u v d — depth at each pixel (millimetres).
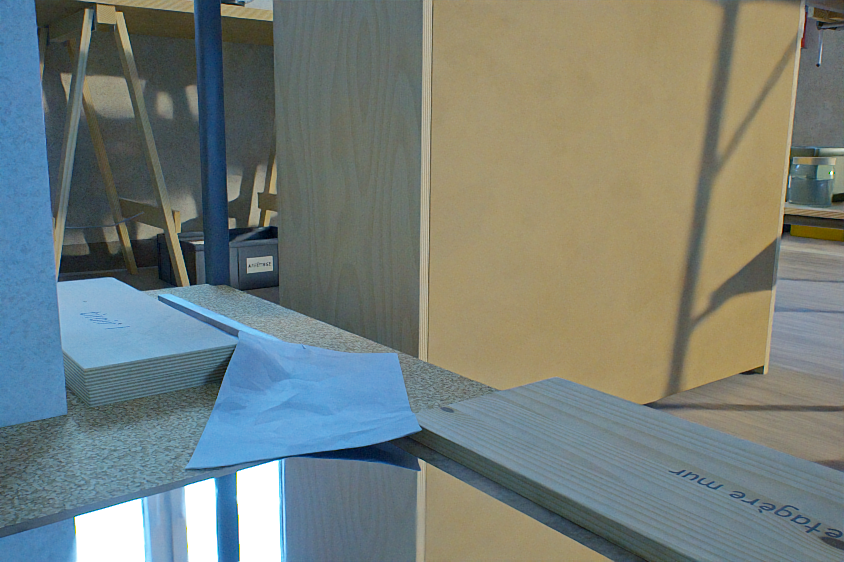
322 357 772
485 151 1006
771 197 1462
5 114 568
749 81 1355
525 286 1092
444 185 973
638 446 533
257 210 2880
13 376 600
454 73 955
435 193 966
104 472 524
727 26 1289
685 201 1295
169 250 2163
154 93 2584
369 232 1051
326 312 1166
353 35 1030
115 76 2501
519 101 1028
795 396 1426
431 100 941
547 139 1072
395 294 1018
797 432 1252
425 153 947
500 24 987
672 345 1339
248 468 521
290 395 677
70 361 666
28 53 571
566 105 1084
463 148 982
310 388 697
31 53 572
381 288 1042
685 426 570
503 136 1021
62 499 485
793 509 445
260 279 2332
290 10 1154
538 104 1051
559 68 1064
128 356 667
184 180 2693
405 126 962
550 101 1064
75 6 1950
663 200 1257
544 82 1051
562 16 1052
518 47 1012
